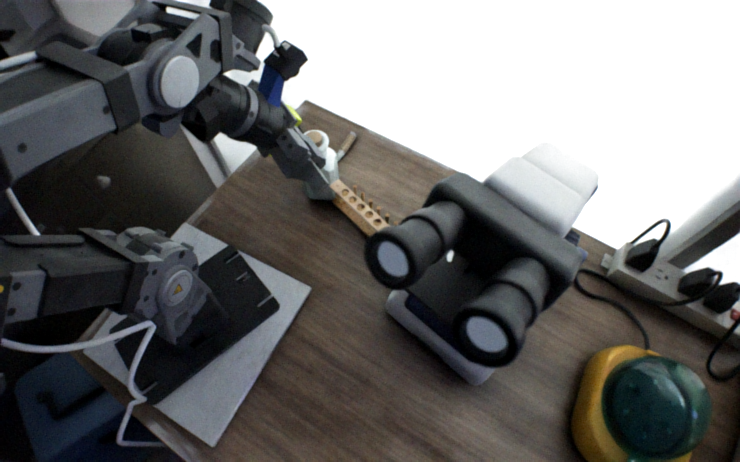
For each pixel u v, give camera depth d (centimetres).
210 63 32.9
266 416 49.1
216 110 36.8
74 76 25.1
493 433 47.7
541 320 54.5
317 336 53.9
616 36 39.2
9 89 22.7
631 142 47.7
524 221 27.1
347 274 58.2
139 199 122.0
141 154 114.5
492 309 19.4
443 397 49.9
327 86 73.5
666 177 48.3
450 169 67.2
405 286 22.1
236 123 40.9
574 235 47.8
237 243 60.9
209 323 48.6
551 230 27.6
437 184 27.7
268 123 43.9
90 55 26.3
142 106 29.1
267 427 48.4
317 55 68.3
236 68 39.9
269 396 50.2
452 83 57.0
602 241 64.2
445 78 57.0
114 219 116.8
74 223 104.7
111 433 95.9
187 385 50.0
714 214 47.7
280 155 46.7
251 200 64.7
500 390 50.2
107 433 96.3
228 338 51.9
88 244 34.8
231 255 58.1
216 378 50.4
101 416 94.2
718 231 47.4
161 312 40.4
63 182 96.1
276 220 62.8
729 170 42.1
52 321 112.0
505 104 54.6
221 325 51.2
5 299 23.7
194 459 46.5
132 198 119.3
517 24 44.6
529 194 28.8
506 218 26.5
